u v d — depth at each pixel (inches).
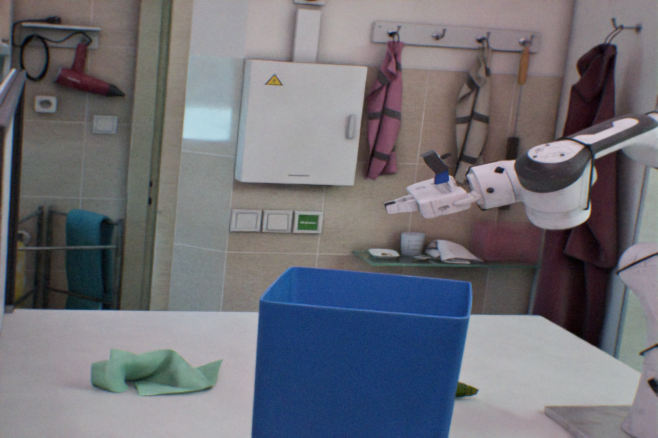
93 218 157.74
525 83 134.10
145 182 165.37
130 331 95.91
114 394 78.83
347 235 133.55
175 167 132.31
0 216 40.18
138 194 165.55
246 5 124.92
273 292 60.77
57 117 163.02
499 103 133.96
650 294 74.16
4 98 55.53
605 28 125.91
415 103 131.65
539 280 123.31
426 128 132.66
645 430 74.51
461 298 64.84
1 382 79.93
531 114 135.18
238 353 91.19
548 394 85.23
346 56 128.56
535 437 75.30
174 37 129.32
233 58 126.65
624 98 121.41
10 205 98.13
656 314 73.92
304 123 125.52
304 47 126.04
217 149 129.34
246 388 82.07
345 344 56.33
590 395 85.64
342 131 126.70
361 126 130.84
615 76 123.39
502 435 75.29
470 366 91.61
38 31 159.25
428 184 77.37
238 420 75.01
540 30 133.01
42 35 159.49
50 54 160.79
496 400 82.92
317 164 126.94
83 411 74.88
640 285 74.65
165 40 161.88
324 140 126.48
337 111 126.04
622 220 120.70
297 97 124.66
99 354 88.44
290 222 131.18
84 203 166.73
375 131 129.02
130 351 89.83
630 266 75.17
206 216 131.35
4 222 84.02
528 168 68.84
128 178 165.64
